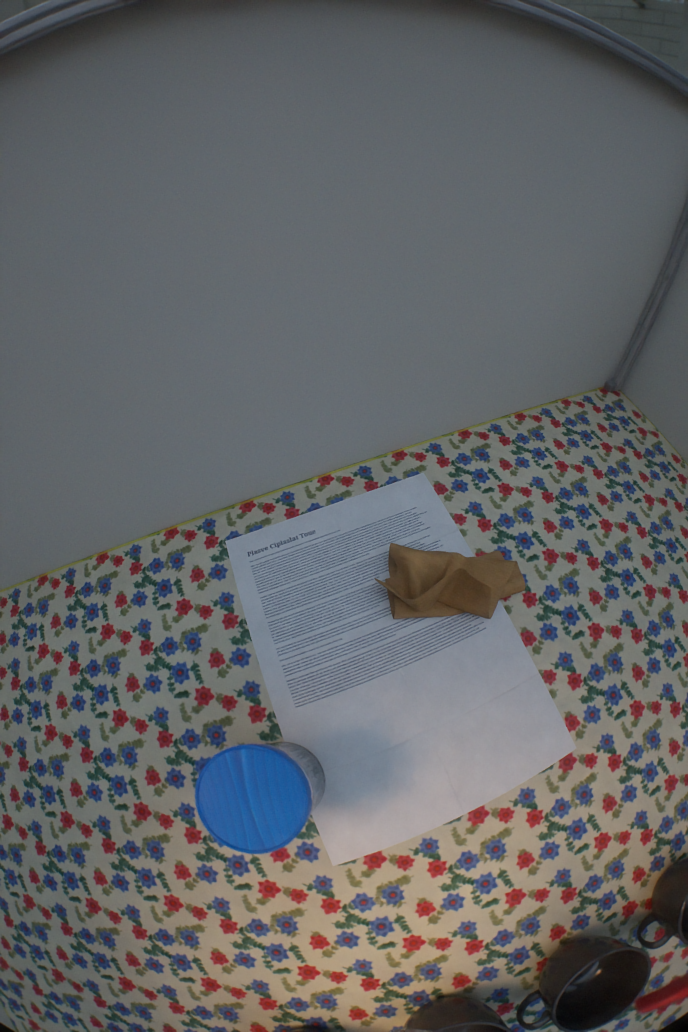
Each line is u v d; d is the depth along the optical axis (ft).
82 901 0.804
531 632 1.379
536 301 1.408
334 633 1.443
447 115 0.721
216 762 0.800
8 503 1.230
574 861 0.860
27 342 0.842
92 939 0.703
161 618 1.503
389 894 0.890
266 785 0.768
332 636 1.437
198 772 1.161
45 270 0.721
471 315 1.378
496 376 1.727
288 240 0.939
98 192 0.637
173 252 0.848
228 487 1.689
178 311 0.991
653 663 1.228
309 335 1.230
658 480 1.725
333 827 1.045
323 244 0.982
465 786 1.091
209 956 0.734
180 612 1.516
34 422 1.044
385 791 1.109
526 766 1.101
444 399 1.736
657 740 1.051
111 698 1.311
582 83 0.623
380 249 1.049
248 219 0.851
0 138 0.406
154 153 0.619
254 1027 0.535
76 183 0.593
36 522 1.372
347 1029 0.537
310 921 0.840
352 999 0.630
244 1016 0.568
